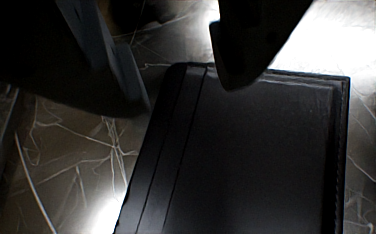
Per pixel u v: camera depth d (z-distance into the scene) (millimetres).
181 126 168
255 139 160
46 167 166
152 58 190
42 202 159
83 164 165
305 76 174
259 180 151
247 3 56
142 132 170
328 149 155
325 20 192
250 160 156
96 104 60
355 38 184
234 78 65
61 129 175
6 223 156
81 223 153
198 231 144
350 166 154
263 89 172
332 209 144
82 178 162
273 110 166
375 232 142
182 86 178
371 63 177
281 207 145
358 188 150
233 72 64
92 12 59
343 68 177
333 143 156
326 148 155
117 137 170
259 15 53
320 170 151
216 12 201
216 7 203
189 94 175
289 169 152
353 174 153
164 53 191
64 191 160
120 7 209
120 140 169
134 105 64
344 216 145
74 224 153
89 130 173
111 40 64
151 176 159
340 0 197
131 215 152
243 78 66
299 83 172
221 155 158
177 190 152
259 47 59
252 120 165
